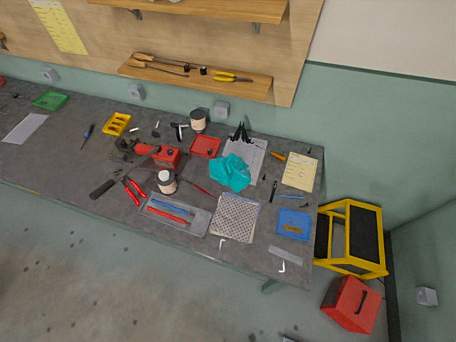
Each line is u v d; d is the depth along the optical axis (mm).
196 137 1304
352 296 1348
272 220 1013
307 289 851
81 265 1763
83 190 1137
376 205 1510
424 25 698
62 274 1730
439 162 1076
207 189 1116
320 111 1072
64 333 1515
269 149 1247
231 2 735
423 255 1343
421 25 700
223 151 1247
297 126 1194
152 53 1099
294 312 1539
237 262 915
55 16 1114
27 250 1846
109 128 1363
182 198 1092
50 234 1918
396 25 720
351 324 1323
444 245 1222
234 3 729
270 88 1037
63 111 1498
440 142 992
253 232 981
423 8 668
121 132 1353
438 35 705
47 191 1141
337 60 863
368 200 1495
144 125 1391
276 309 1553
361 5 709
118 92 1466
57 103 1543
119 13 985
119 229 1924
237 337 1471
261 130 1309
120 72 1063
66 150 1296
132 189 1131
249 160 1206
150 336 1489
